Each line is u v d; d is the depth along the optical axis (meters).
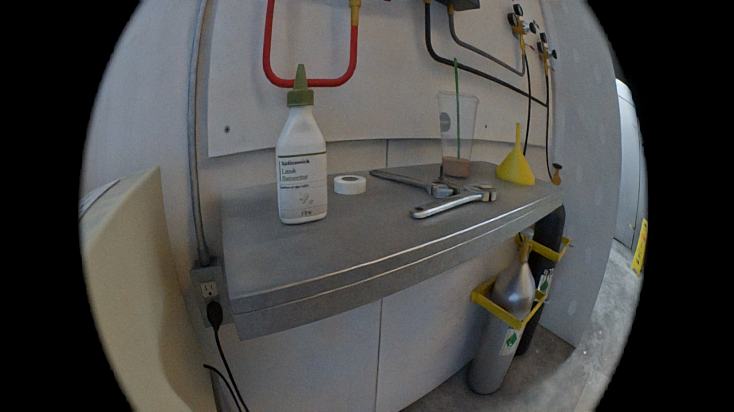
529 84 0.825
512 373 1.065
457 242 0.313
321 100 0.499
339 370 0.726
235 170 0.464
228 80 0.395
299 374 0.655
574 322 1.079
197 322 0.475
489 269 1.033
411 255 0.276
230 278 0.212
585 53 0.764
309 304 0.227
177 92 0.357
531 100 0.931
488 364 0.953
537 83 0.949
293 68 0.453
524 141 0.945
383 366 0.825
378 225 0.328
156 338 0.194
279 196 0.315
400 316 0.797
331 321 0.665
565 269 1.180
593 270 0.967
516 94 0.849
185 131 0.389
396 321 0.793
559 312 1.208
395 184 0.501
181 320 0.342
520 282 0.854
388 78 0.560
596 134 0.869
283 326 0.218
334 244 0.281
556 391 0.819
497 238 0.369
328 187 0.476
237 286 0.203
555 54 0.836
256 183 0.492
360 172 0.586
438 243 0.294
